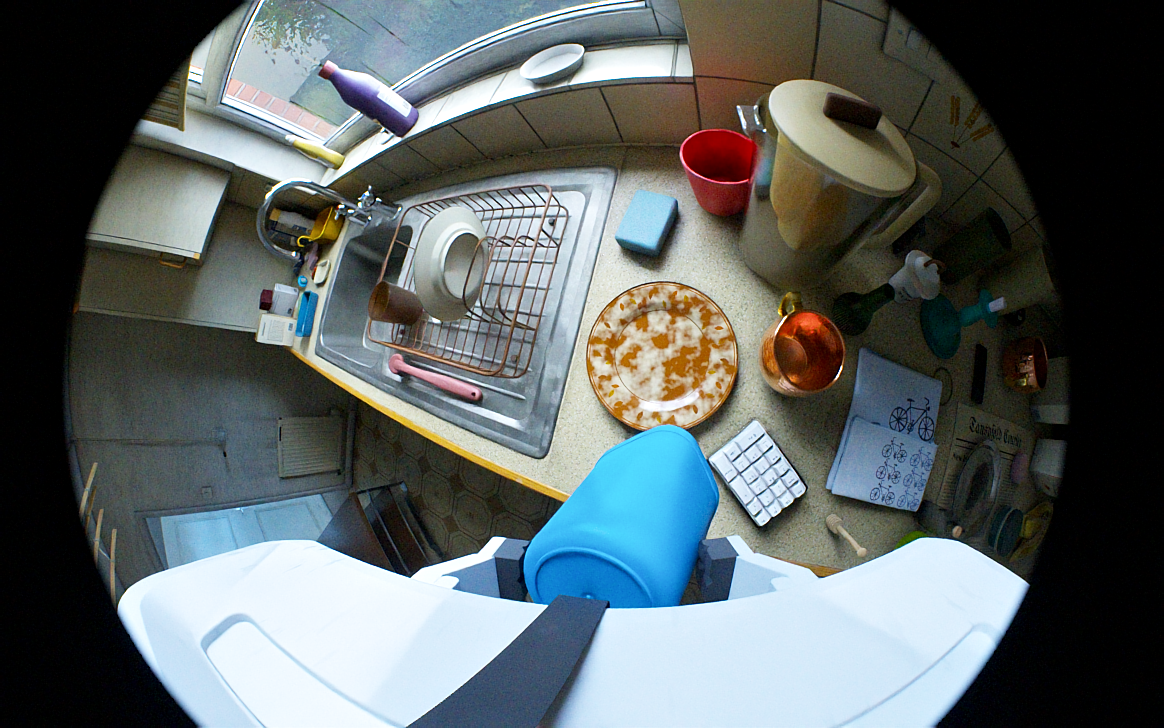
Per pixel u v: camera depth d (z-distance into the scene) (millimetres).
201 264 531
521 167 501
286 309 953
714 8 109
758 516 304
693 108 286
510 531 1534
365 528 1428
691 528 93
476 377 517
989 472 132
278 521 1881
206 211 382
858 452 266
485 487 1604
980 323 158
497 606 51
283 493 1591
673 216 373
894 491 232
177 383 769
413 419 576
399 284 617
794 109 114
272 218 679
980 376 158
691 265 379
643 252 395
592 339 413
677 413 367
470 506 1646
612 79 272
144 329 483
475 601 52
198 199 330
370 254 871
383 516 1769
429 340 549
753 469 319
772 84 186
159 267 363
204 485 955
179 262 459
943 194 135
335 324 840
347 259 808
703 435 368
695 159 319
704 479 133
